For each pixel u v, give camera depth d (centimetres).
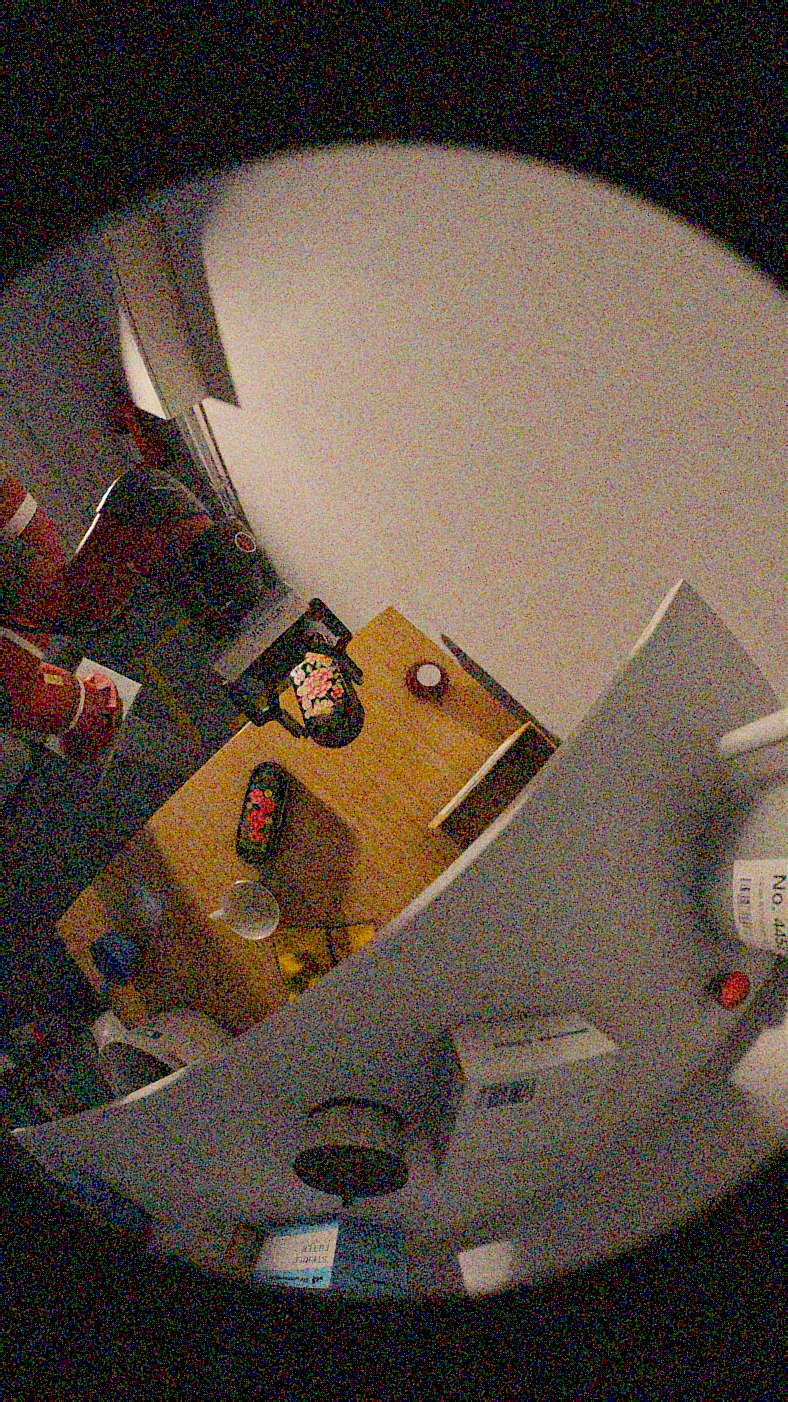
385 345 24.7
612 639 36.4
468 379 23.6
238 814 55.4
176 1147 7.7
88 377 60.6
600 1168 6.9
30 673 37.0
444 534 46.0
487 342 18.7
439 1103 9.6
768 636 19.0
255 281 20.3
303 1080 10.6
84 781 143.0
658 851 13.7
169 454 113.7
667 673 16.3
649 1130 7.8
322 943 47.4
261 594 31.8
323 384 35.3
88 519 123.0
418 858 54.0
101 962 42.2
